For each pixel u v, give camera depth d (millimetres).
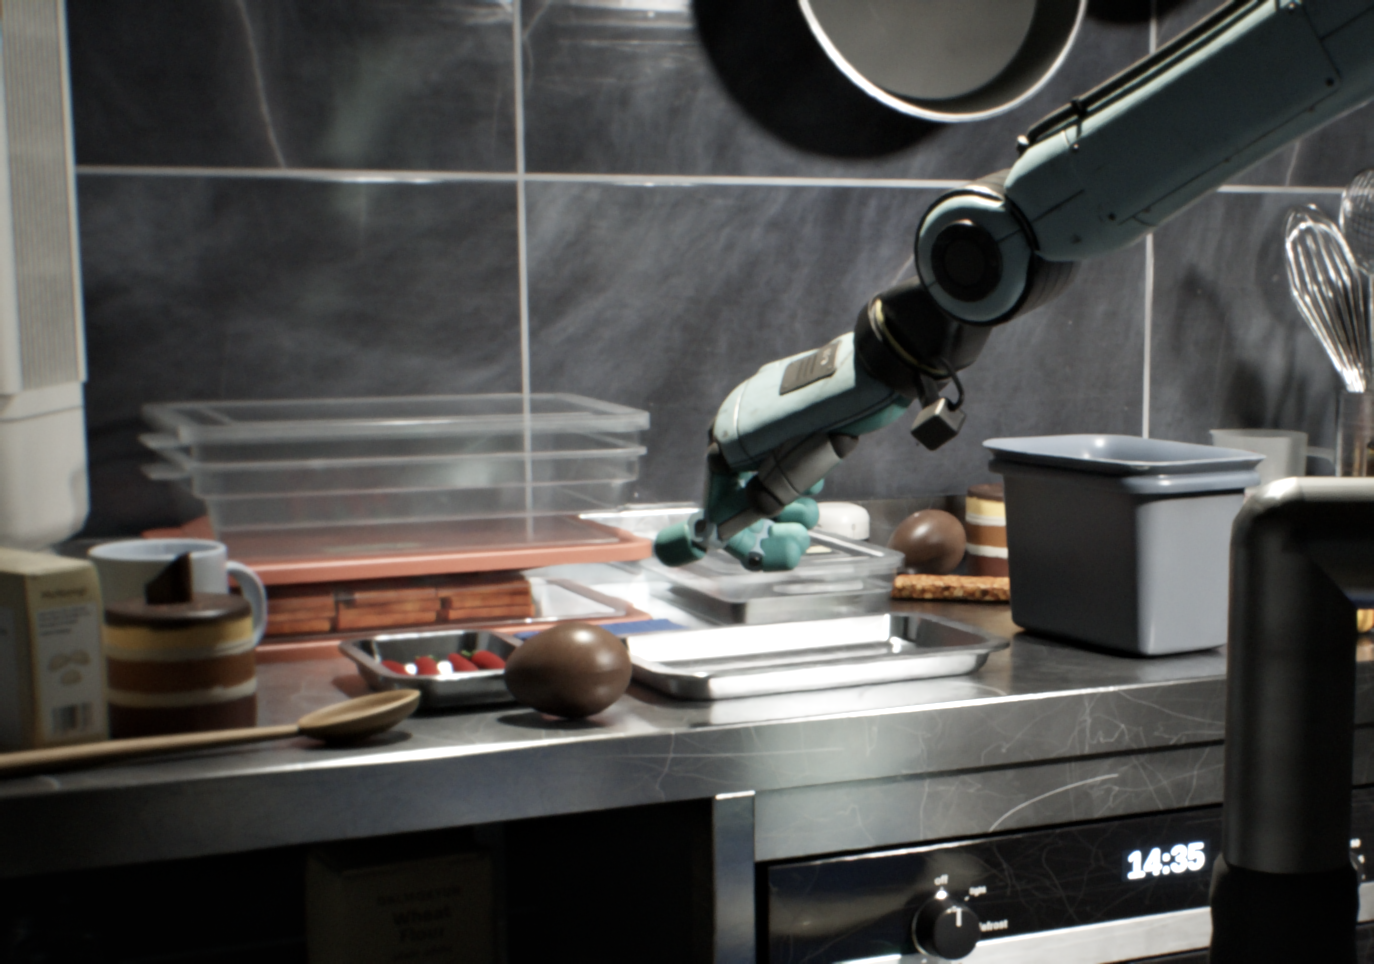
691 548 1411
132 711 1413
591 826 1882
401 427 1944
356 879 1732
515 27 1939
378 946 1740
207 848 1338
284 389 1895
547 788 1429
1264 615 569
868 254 2118
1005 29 2057
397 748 1403
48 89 1640
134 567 1487
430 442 1957
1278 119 1212
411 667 1630
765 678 1558
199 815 1334
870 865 1546
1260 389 2341
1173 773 1655
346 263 1903
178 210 1836
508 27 1935
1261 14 1201
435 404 1954
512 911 2054
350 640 1610
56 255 1650
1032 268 1299
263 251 1871
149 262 1832
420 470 1957
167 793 1323
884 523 2145
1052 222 1284
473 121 1933
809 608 1858
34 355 1616
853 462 2143
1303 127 1217
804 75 2063
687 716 1500
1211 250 2289
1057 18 2054
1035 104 2175
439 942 1765
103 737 1374
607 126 1987
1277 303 2335
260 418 1889
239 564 1570
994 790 1588
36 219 1618
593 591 1915
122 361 1833
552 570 2003
